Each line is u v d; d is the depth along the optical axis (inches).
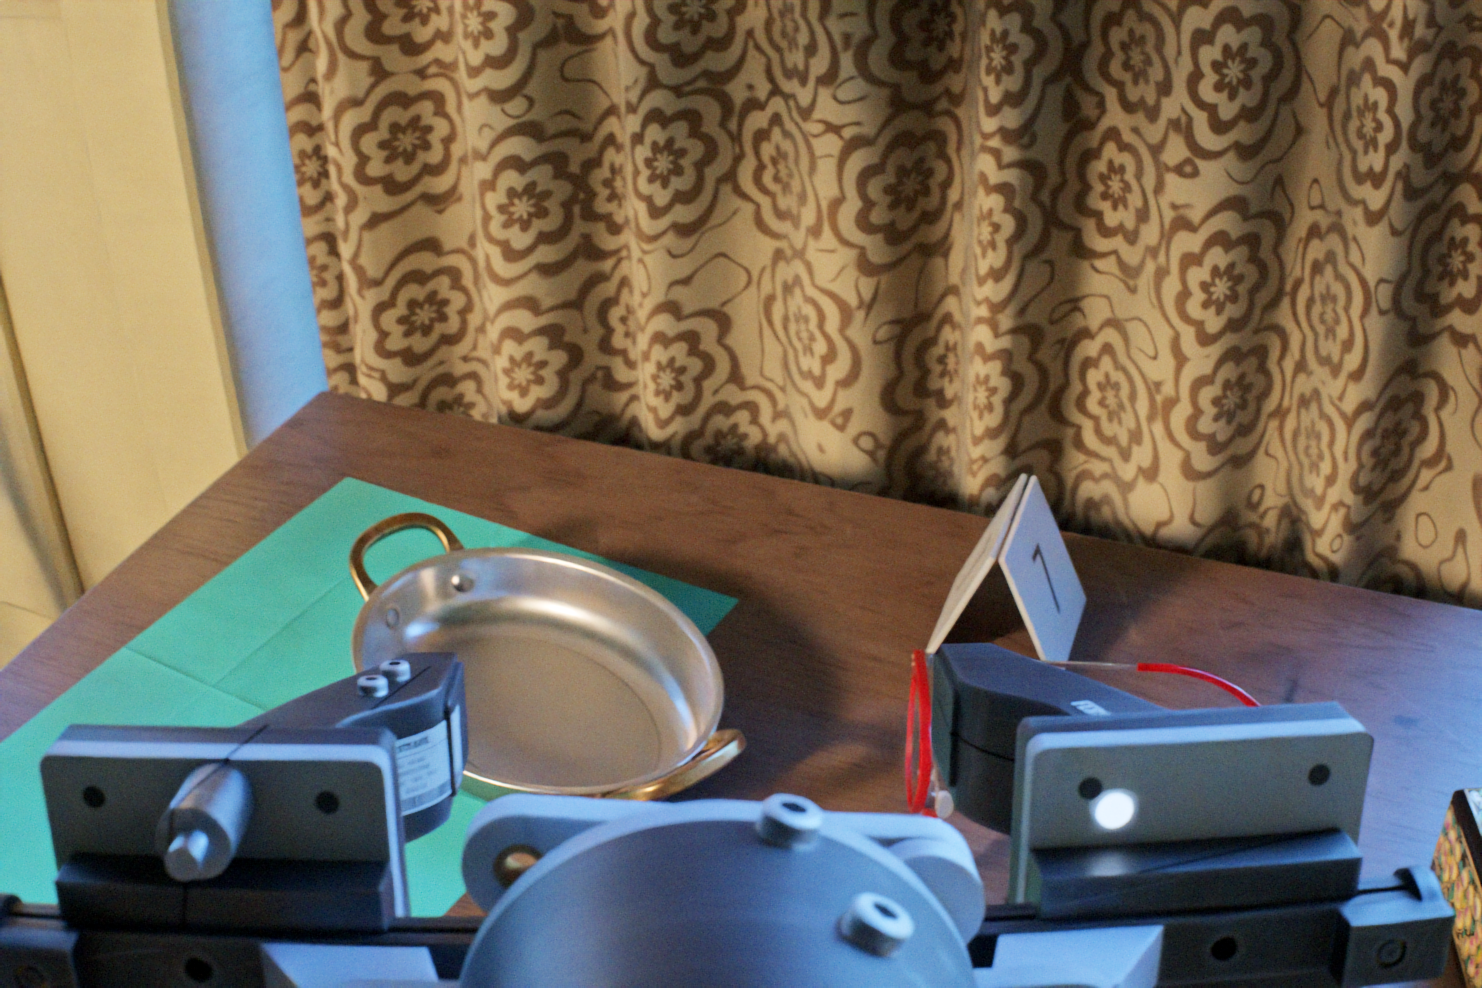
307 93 35.75
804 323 33.33
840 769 24.01
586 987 5.50
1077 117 30.31
